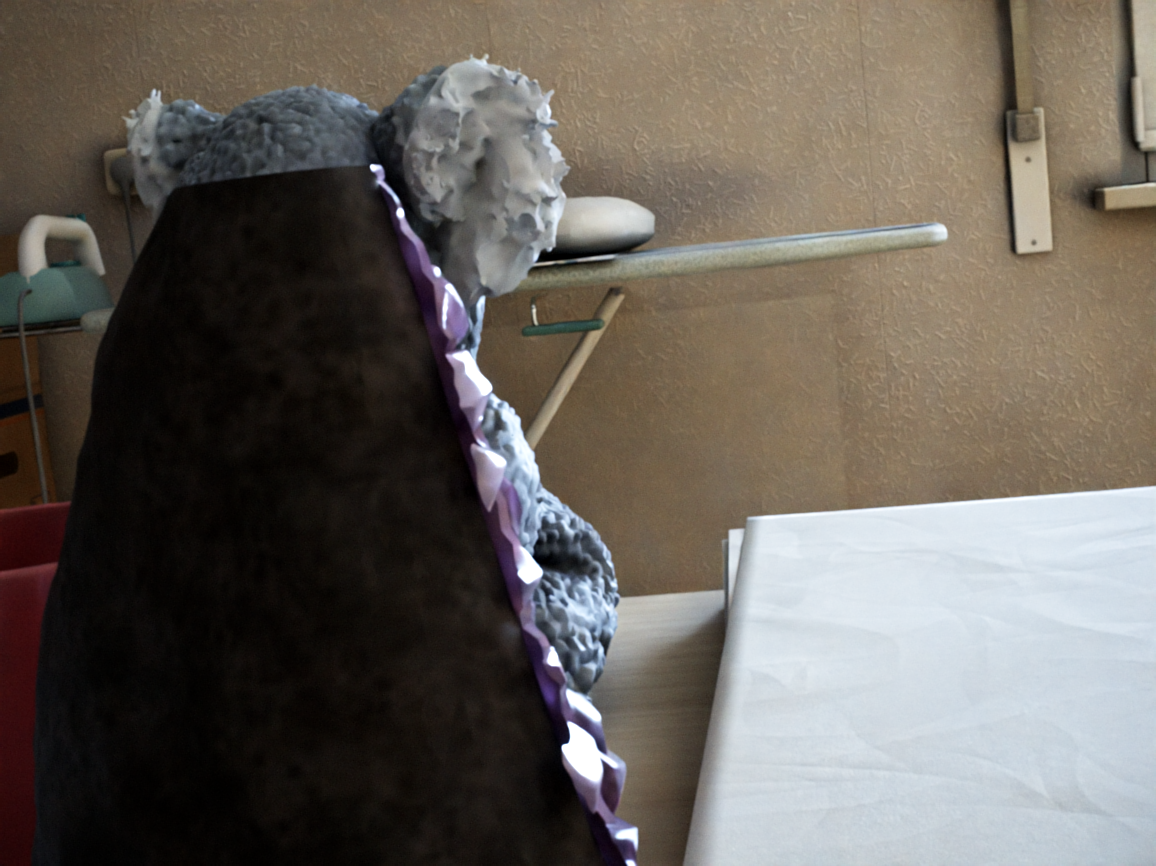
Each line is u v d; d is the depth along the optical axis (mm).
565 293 2425
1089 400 2362
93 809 192
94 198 2486
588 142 2394
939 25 2320
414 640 175
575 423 2448
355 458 176
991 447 2385
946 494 2401
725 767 344
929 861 284
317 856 173
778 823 309
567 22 2376
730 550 566
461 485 179
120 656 188
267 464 177
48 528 334
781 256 2012
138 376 184
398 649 174
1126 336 2345
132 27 2447
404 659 174
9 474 2505
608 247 2110
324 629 175
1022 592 464
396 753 173
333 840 173
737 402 2418
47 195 2493
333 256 176
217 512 179
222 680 178
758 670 413
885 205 2359
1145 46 2367
